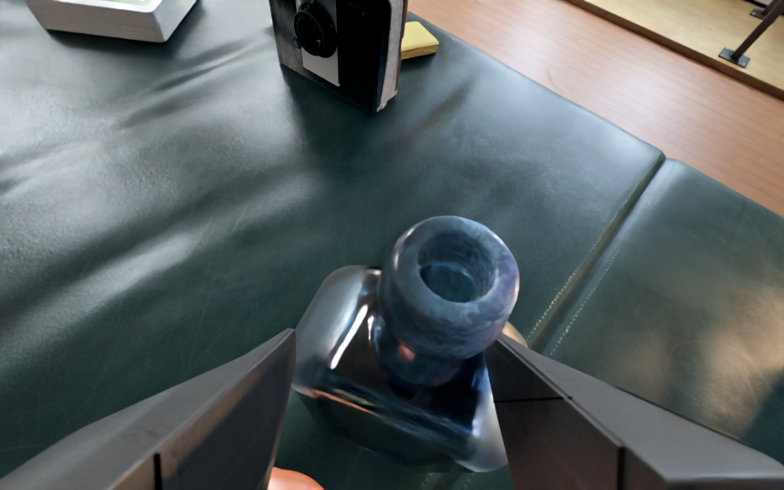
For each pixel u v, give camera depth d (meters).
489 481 0.254
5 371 0.258
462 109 0.485
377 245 0.353
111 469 0.053
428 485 0.249
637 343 0.326
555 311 0.335
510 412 0.103
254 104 0.447
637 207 0.422
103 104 0.423
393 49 0.394
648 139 1.342
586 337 0.323
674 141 1.353
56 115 0.403
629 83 1.547
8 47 0.453
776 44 1.838
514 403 0.100
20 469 0.053
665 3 1.974
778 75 1.654
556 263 0.364
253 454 0.091
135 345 0.278
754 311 0.357
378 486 0.245
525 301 0.336
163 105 0.430
